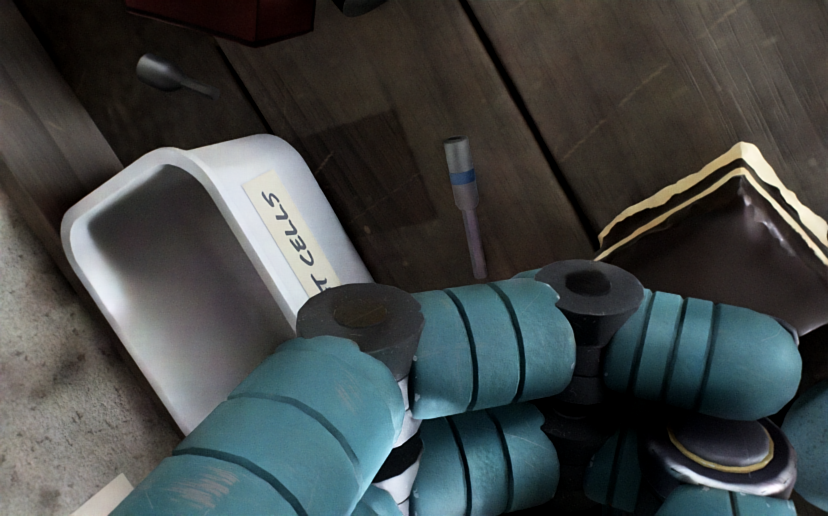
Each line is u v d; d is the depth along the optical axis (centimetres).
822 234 28.3
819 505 30.0
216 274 45.6
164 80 40.0
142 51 42.0
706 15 28.6
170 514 10.7
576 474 18.1
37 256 42.4
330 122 38.4
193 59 40.6
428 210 38.1
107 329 43.3
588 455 17.8
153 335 41.4
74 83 45.5
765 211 25.9
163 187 41.2
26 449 38.3
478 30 33.2
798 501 36.0
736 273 26.9
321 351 14.4
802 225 27.1
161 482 11.4
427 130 36.2
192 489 11.1
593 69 31.4
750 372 15.0
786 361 15.1
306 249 36.8
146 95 43.3
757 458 16.0
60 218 42.0
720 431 16.6
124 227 41.5
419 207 38.3
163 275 42.9
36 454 38.6
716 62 29.2
